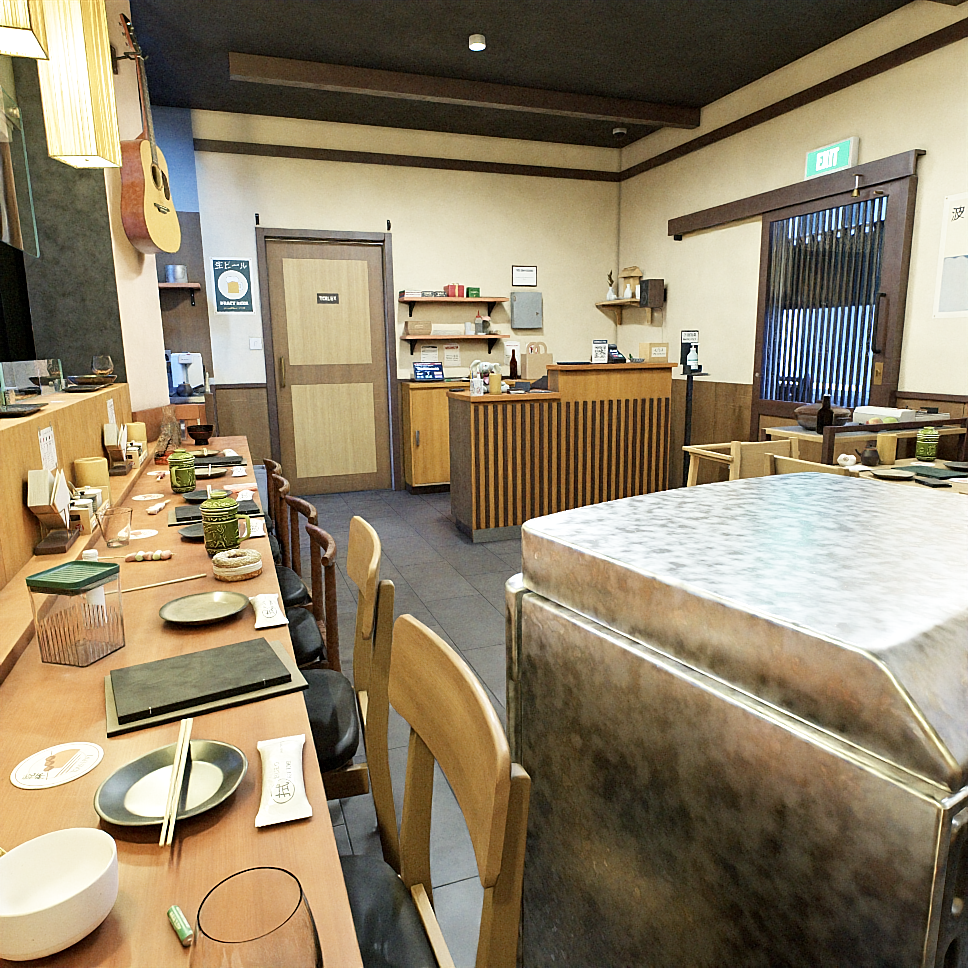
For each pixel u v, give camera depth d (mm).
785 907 670
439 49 4095
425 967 901
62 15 2489
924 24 3537
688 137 5347
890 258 3761
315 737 1431
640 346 4733
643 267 6052
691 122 5179
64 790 794
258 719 940
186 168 5111
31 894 622
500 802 705
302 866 674
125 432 2605
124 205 3184
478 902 1584
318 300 5655
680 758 766
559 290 6280
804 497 1163
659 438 4780
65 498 1671
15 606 1287
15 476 1522
